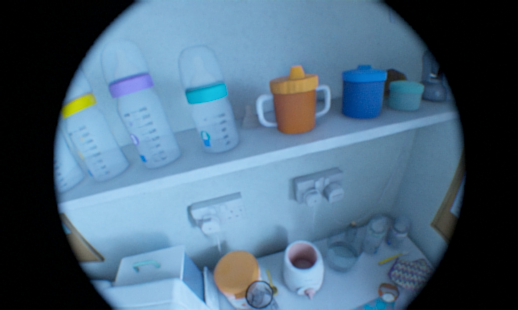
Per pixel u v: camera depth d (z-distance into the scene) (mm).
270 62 368
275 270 632
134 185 233
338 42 369
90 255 528
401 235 564
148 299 313
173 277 356
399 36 379
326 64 390
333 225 708
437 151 482
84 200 227
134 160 303
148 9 273
